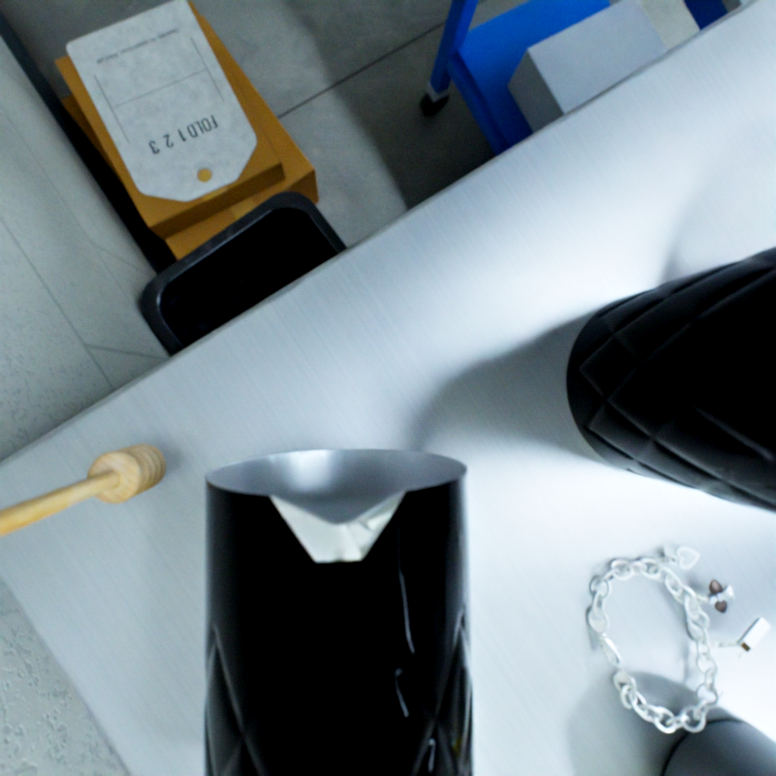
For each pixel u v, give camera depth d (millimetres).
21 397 305
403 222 209
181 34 830
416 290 208
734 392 119
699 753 199
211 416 197
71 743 199
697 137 224
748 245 224
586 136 219
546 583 207
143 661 190
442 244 210
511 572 206
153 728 189
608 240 217
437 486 124
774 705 214
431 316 208
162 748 189
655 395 149
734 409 119
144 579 192
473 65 893
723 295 132
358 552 112
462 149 1112
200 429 196
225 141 828
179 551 193
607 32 811
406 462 192
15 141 598
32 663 204
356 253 206
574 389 201
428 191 1099
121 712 188
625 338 170
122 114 814
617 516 211
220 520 124
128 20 823
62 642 188
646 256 219
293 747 110
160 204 816
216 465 196
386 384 205
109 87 814
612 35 812
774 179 227
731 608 214
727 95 227
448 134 1110
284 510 112
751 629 205
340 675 110
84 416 193
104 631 189
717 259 222
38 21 1036
